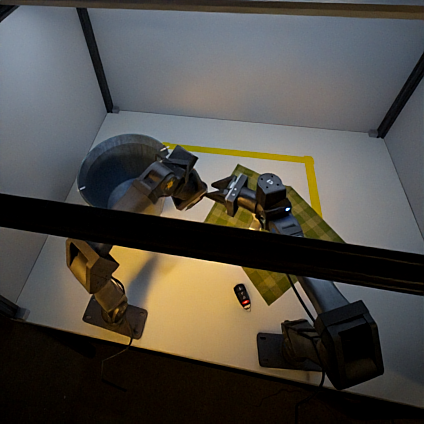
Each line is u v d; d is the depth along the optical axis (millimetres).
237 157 1343
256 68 1271
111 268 672
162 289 984
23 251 995
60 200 1198
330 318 542
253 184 1241
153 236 330
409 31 1054
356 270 296
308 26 1105
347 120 1378
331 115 1375
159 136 1454
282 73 1265
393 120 1295
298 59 1206
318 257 307
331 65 1199
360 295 944
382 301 929
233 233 328
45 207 362
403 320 893
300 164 1301
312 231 1092
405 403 771
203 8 690
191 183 859
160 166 738
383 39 1090
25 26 911
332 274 311
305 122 1432
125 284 1000
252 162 1320
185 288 982
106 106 1553
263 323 905
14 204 369
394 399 776
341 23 1076
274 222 735
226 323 910
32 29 944
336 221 1115
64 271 1038
